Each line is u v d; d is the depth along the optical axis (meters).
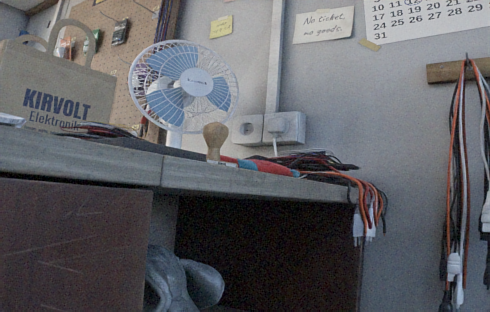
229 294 0.880
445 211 0.688
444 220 0.685
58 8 1.734
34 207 0.219
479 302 0.622
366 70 0.834
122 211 0.272
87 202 0.249
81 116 0.672
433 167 0.717
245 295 0.856
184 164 0.325
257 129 0.908
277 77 0.941
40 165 0.223
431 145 0.727
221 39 1.098
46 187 0.226
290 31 0.969
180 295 0.502
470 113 0.698
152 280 0.453
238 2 1.094
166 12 1.189
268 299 0.823
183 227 0.999
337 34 0.887
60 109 0.636
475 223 0.655
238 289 0.870
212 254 0.930
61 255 0.231
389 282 0.714
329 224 0.786
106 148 0.262
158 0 1.280
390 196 0.751
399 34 0.805
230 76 1.048
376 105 0.806
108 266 0.258
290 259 0.816
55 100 0.628
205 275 0.549
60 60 0.635
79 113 0.668
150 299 0.467
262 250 0.858
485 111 0.646
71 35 1.577
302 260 0.801
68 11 1.700
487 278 0.578
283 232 0.839
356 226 0.583
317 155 0.684
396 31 0.810
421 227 0.705
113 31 1.392
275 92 0.934
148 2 1.310
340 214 0.778
